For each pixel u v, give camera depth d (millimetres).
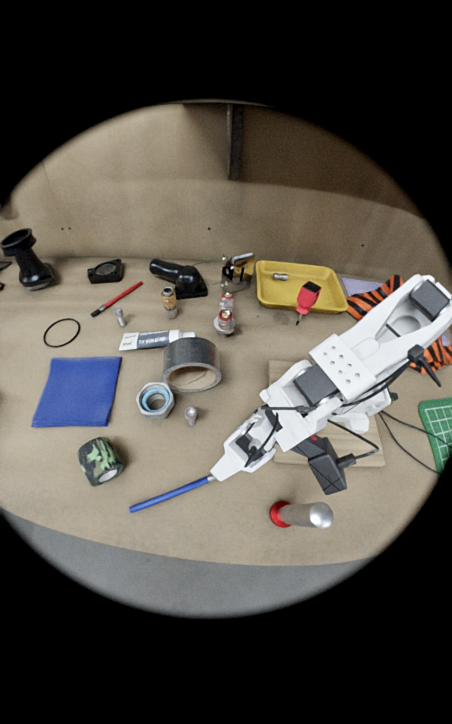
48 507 286
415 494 293
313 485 312
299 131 363
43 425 353
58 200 512
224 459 251
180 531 279
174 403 364
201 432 357
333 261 591
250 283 554
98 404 375
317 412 192
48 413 361
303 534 276
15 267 632
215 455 337
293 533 277
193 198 501
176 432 357
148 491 307
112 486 309
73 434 350
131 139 401
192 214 532
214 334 475
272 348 455
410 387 404
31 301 536
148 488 309
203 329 482
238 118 354
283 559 259
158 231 575
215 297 542
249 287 563
